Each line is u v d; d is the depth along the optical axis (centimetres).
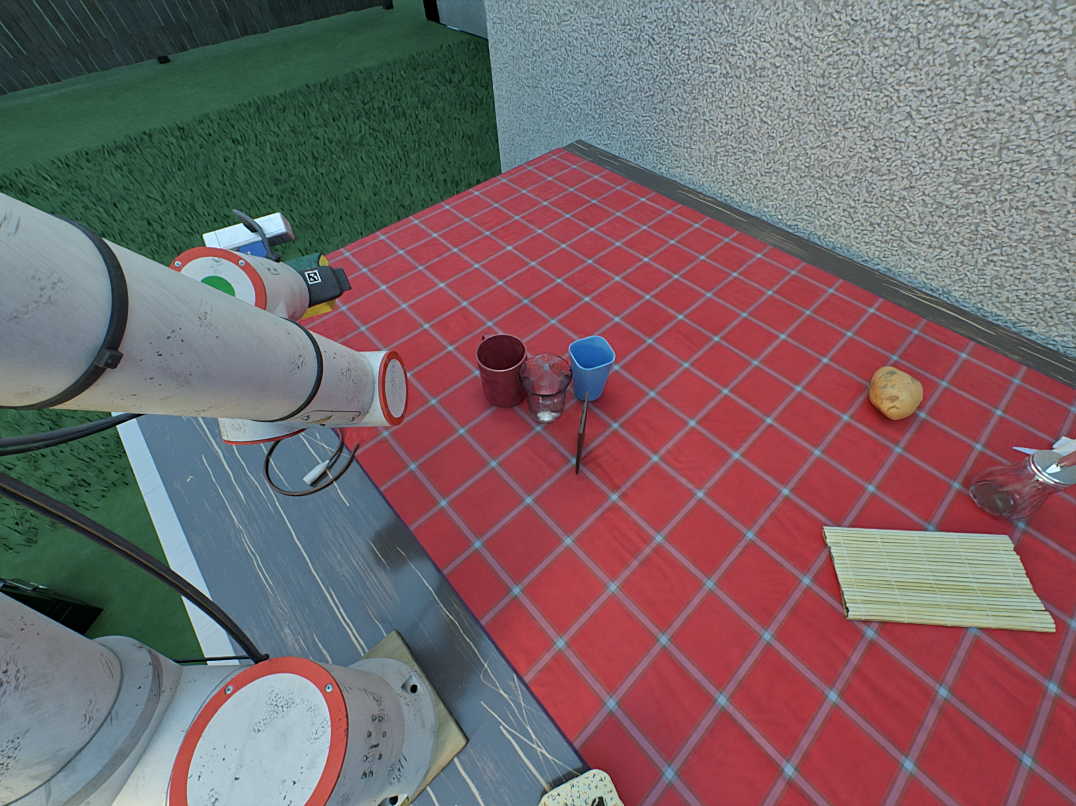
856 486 63.1
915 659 50.3
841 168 90.8
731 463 65.8
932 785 43.8
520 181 117.1
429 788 44.9
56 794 25.7
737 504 62.0
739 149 104.2
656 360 78.3
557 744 46.7
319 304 58.3
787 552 57.9
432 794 44.6
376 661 47.6
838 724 47.0
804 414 70.7
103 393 17.6
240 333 23.2
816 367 76.4
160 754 29.3
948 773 44.3
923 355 77.5
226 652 52.9
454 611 54.8
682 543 59.0
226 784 28.2
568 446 68.3
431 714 45.6
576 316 85.6
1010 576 54.6
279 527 61.8
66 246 15.1
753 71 92.9
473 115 333.3
